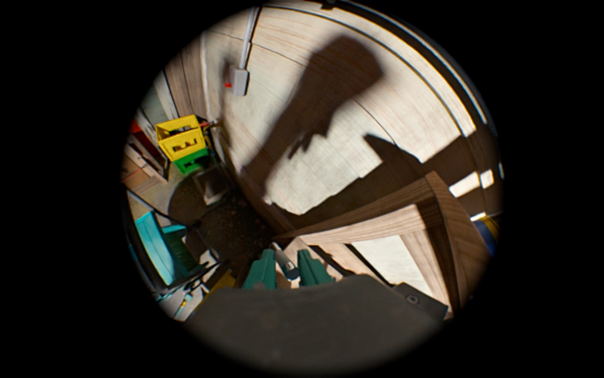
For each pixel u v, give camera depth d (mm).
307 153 311
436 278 160
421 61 64
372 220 173
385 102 137
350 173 271
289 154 363
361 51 102
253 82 263
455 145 97
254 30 130
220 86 374
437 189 90
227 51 211
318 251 682
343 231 239
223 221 891
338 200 335
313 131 266
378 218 163
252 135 437
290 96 230
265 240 1042
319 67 152
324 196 372
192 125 687
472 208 104
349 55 115
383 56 92
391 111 140
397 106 129
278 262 85
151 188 498
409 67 82
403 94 113
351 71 133
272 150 398
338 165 279
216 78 358
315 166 319
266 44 152
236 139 558
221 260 716
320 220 467
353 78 139
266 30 125
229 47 197
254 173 634
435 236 132
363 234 205
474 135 66
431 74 67
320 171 319
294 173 395
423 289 294
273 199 650
